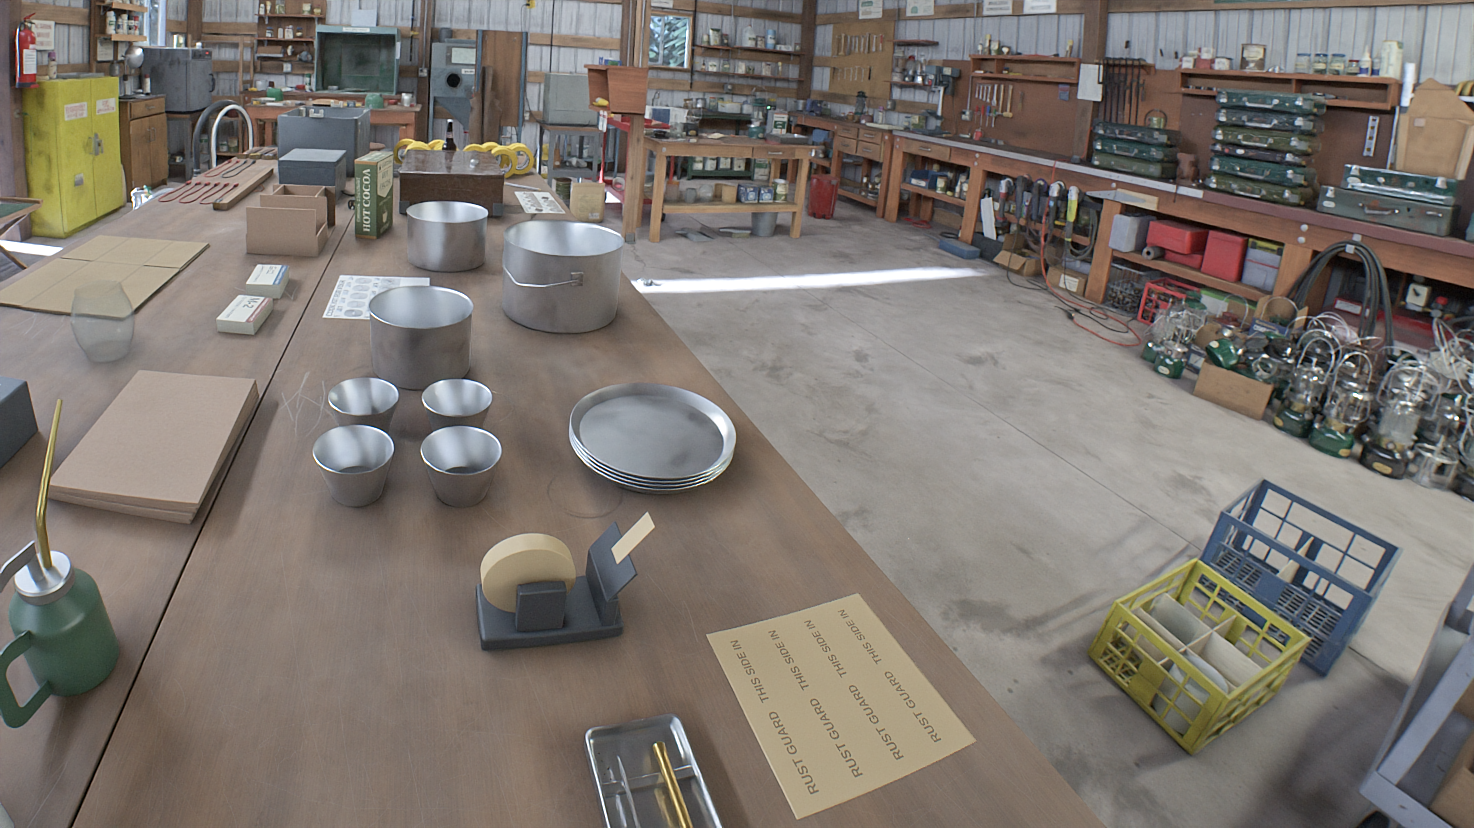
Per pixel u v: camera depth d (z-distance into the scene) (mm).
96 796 223
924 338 2790
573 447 677
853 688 339
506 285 1102
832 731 305
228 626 383
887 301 3346
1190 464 1426
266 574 450
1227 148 2262
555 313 1035
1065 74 3881
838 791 260
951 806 233
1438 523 852
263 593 427
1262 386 1569
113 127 4188
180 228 1453
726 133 7936
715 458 645
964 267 3956
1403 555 809
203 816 231
